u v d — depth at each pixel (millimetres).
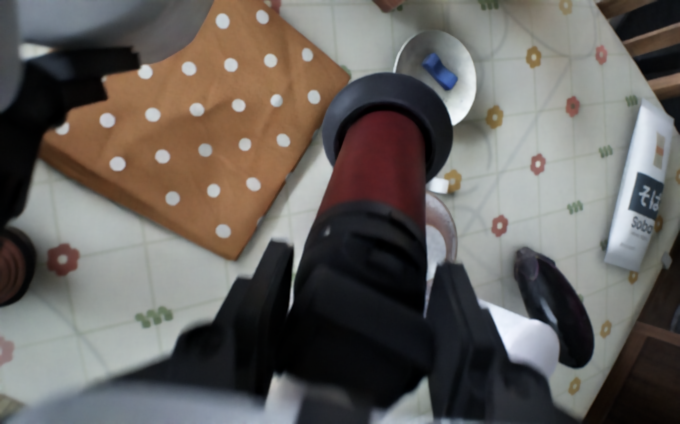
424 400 507
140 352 384
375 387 111
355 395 112
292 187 426
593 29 571
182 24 147
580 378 613
